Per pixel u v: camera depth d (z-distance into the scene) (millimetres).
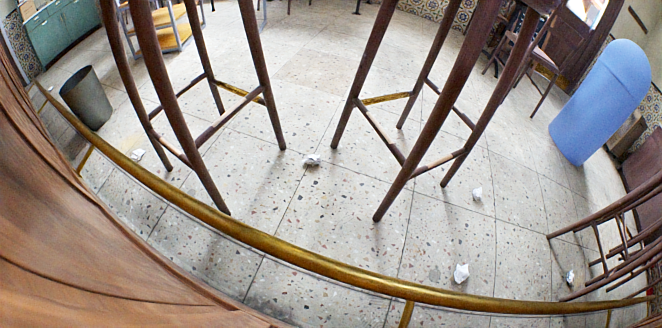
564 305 345
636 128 873
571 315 454
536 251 664
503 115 1208
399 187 561
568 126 1019
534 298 540
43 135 400
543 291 553
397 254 653
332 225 693
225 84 698
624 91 516
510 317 508
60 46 1312
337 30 1592
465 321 517
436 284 597
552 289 551
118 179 668
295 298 548
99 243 184
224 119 501
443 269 627
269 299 536
